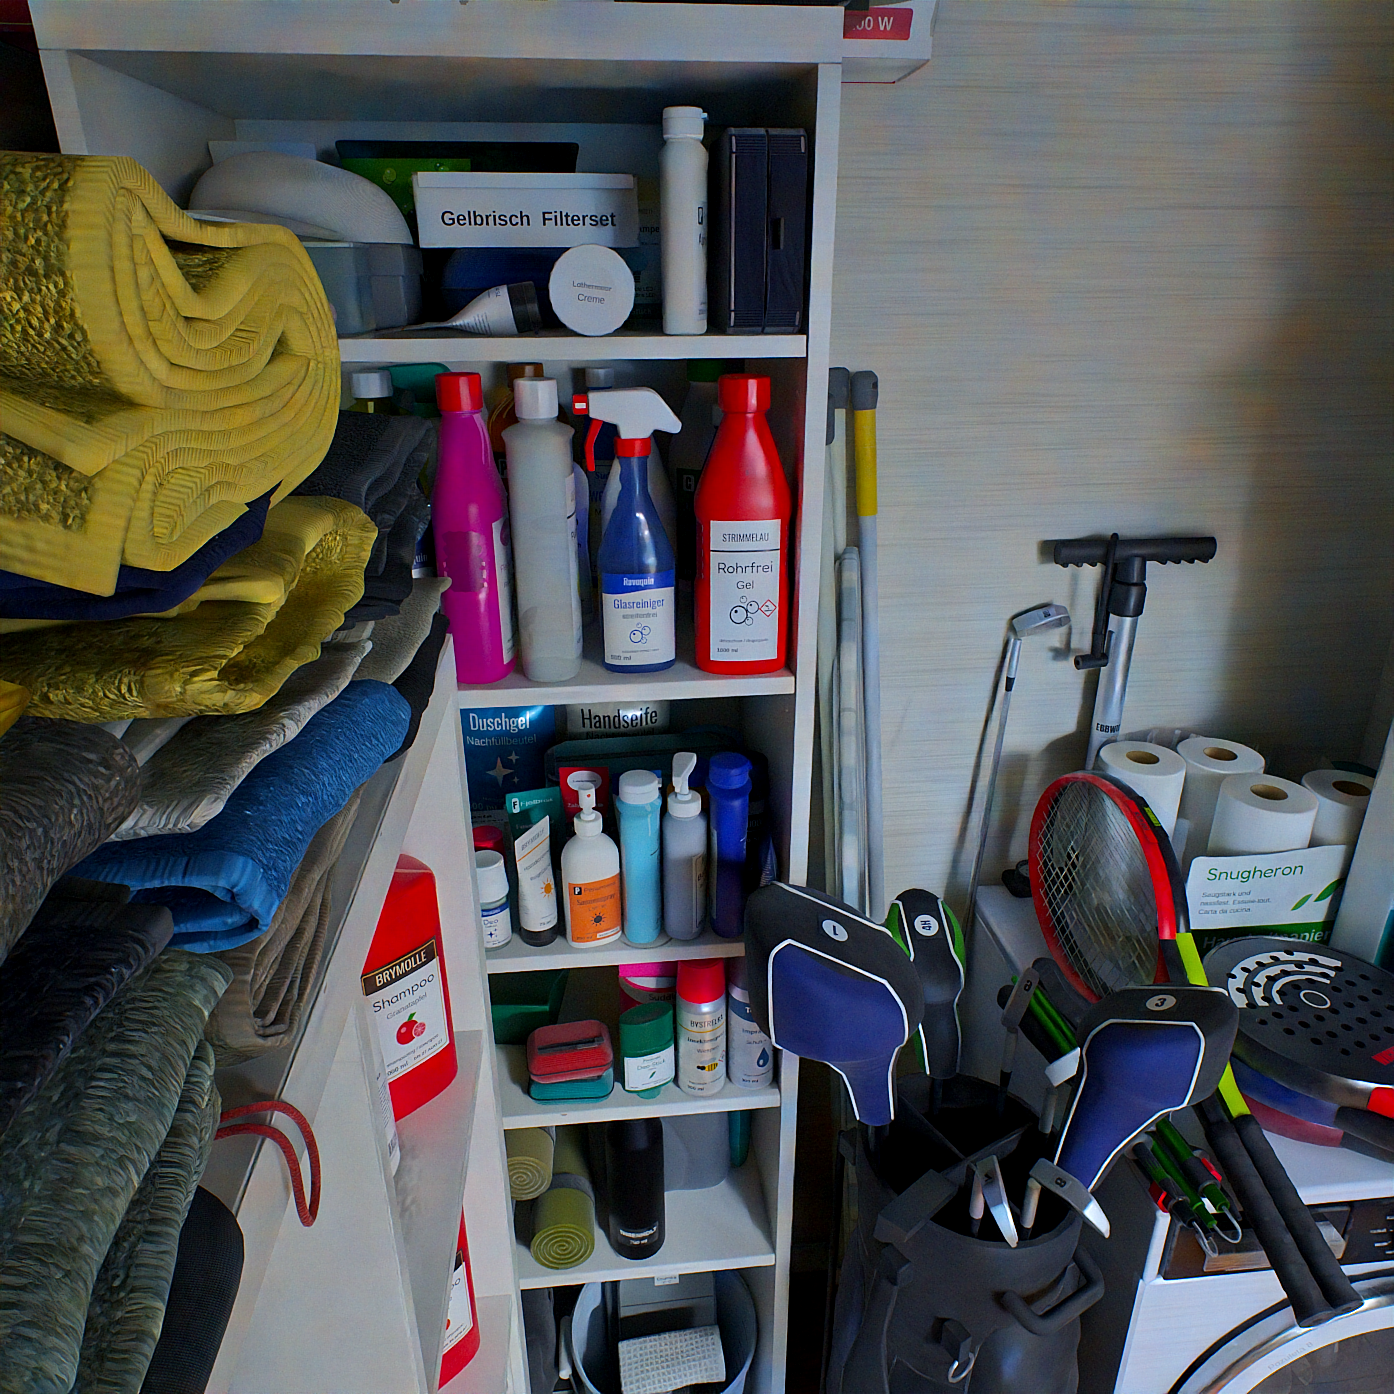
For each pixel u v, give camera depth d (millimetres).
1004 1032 1471
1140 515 1415
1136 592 1391
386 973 786
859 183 1214
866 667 1399
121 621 336
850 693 1145
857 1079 1018
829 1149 1820
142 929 244
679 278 865
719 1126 1365
